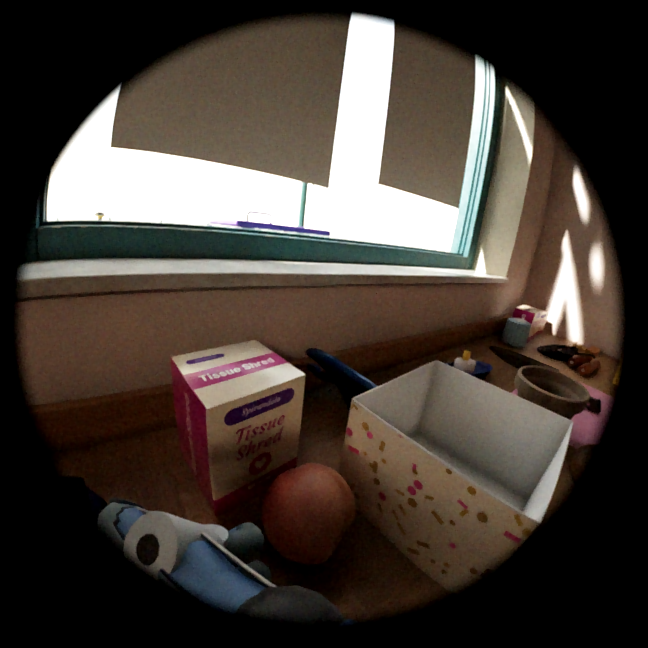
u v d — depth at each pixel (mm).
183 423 262
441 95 688
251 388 231
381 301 559
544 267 1031
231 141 446
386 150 643
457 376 337
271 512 199
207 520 232
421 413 383
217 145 436
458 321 794
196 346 365
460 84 718
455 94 719
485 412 312
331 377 405
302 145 521
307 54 458
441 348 702
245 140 458
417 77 621
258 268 410
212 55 374
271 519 196
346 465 267
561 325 996
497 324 904
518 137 807
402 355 602
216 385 228
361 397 260
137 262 355
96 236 357
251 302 392
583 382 604
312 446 345
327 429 379
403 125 647
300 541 180
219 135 432
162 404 324
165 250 420
